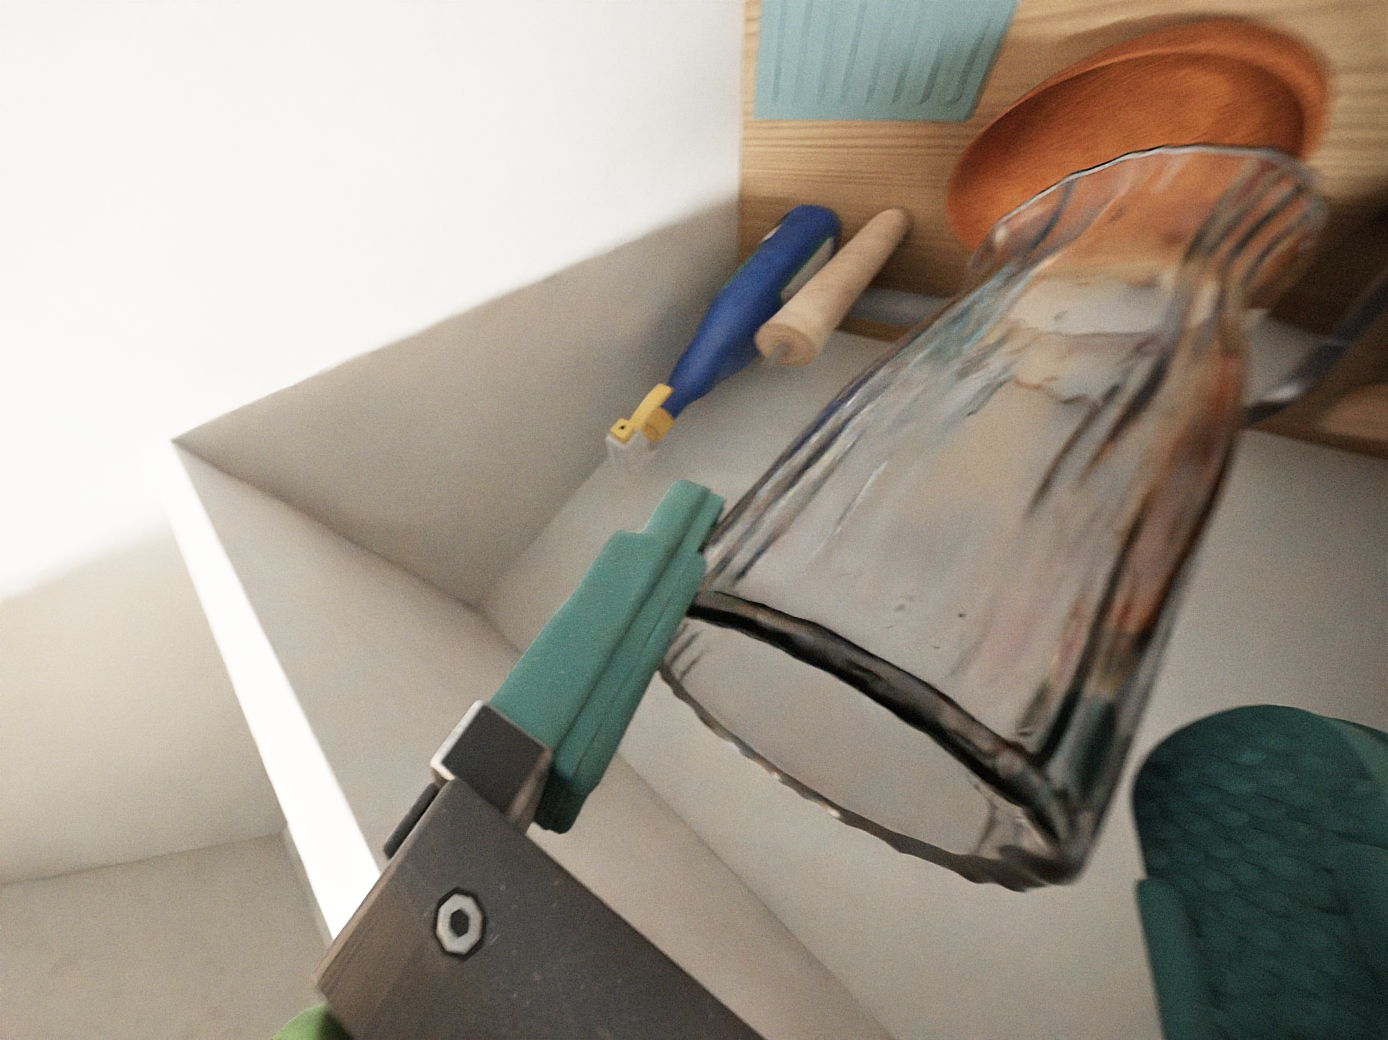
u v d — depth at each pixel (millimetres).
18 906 351
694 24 310
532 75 265
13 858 346
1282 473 305
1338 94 207
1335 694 266
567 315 387
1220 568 303
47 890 371
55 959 342
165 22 174
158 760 381
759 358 511
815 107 339
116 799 377
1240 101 219
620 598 75
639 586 76
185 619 323
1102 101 247
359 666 185
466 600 540
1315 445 303
